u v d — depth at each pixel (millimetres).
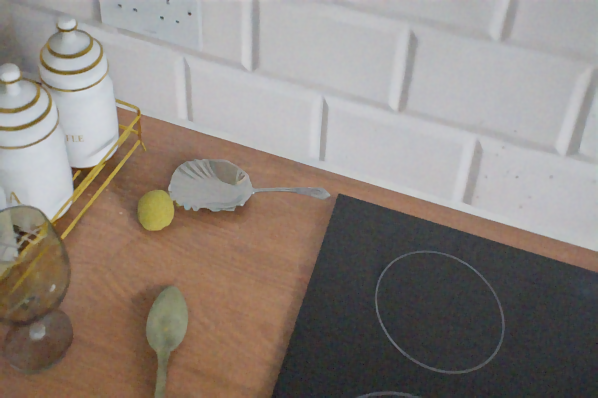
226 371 705
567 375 720
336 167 915
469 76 789
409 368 713
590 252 844
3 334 724
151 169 900
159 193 830
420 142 854
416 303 769
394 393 692
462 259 817
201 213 852
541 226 859
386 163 887
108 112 843
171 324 718
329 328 740
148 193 829
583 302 785
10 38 977
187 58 911
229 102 920
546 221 853
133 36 921
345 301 765
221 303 762
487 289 788
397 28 789
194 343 726
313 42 832
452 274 800
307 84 867
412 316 757
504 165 832
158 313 728
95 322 738
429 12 765
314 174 911
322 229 845
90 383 690
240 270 794
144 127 956
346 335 735
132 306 753
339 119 876
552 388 709
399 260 810
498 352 733
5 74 720
